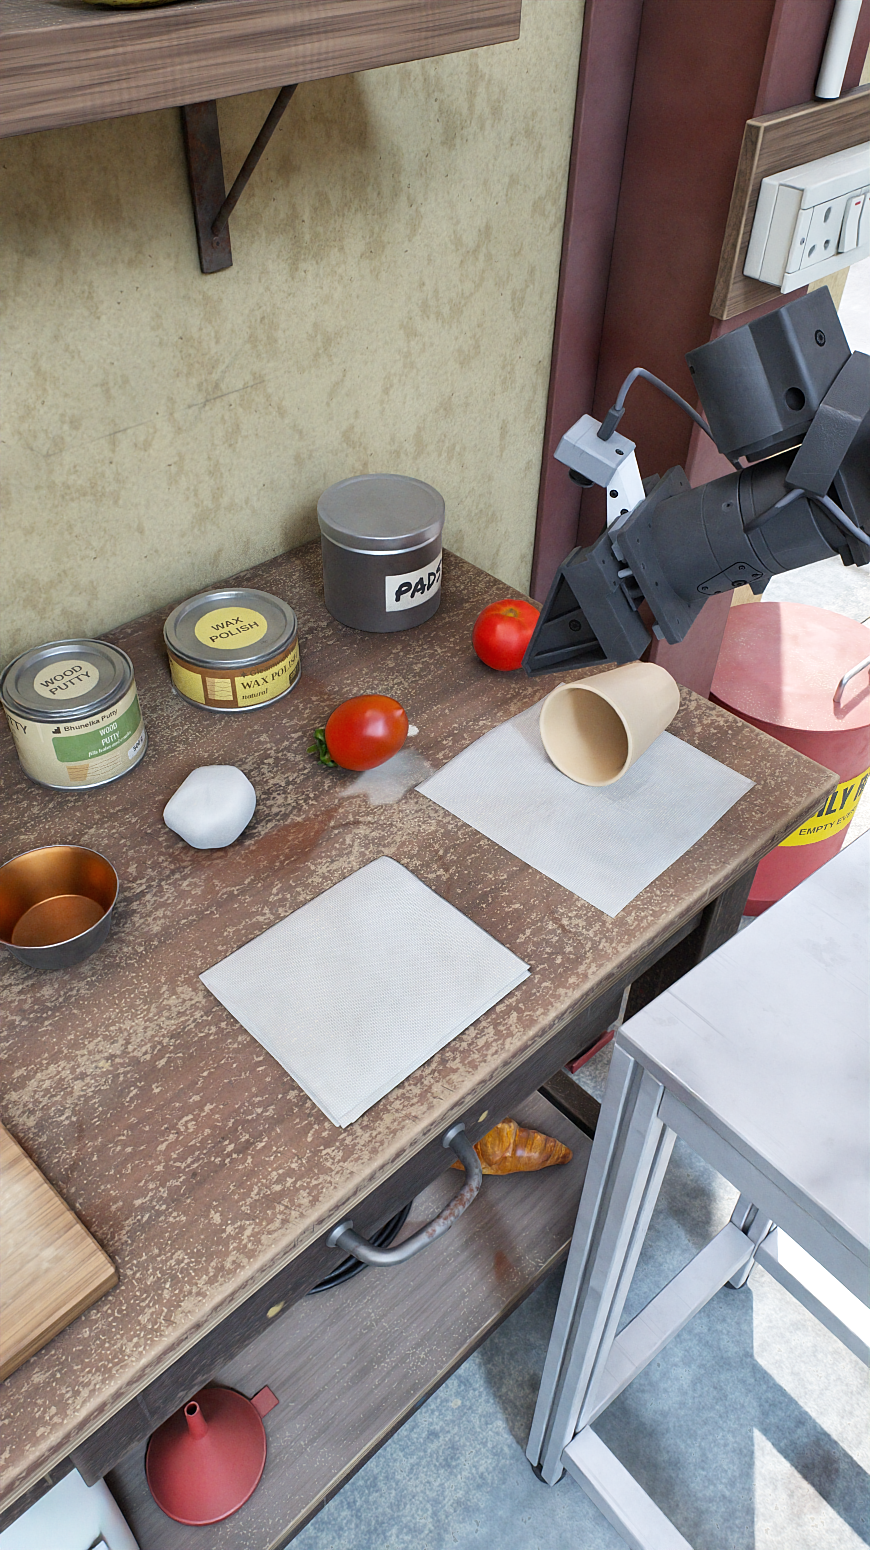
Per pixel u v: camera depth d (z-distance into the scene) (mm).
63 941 769
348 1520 1222
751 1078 679
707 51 1060
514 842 845
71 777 868
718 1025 706
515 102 1054
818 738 1574
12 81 560
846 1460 1272
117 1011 731
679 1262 1426
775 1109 664
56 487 928
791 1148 646
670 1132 766
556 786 890
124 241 862
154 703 958
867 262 4042
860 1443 1285
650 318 1236
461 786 888
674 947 1020
